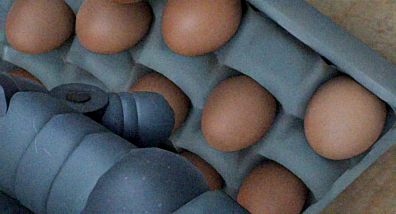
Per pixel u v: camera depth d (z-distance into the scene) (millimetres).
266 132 464
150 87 475
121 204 109
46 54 564
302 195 473
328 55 392
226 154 511
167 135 174
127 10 438
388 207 487
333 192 458
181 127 508
